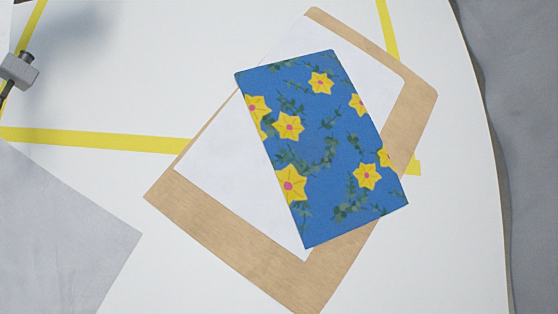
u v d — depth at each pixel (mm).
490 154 398
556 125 304
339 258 357
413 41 457
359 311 339
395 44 453
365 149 395
